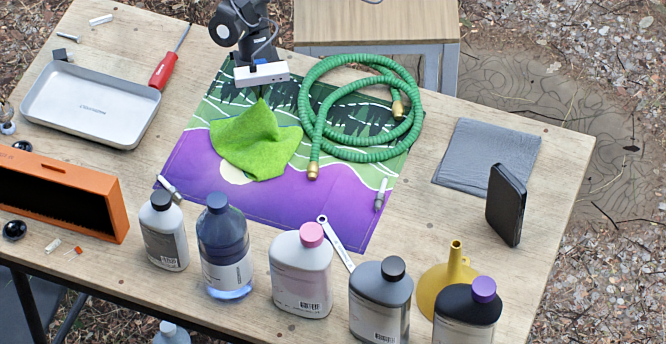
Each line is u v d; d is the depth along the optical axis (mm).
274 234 2418
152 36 2699
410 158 2507
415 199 2454
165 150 2533
